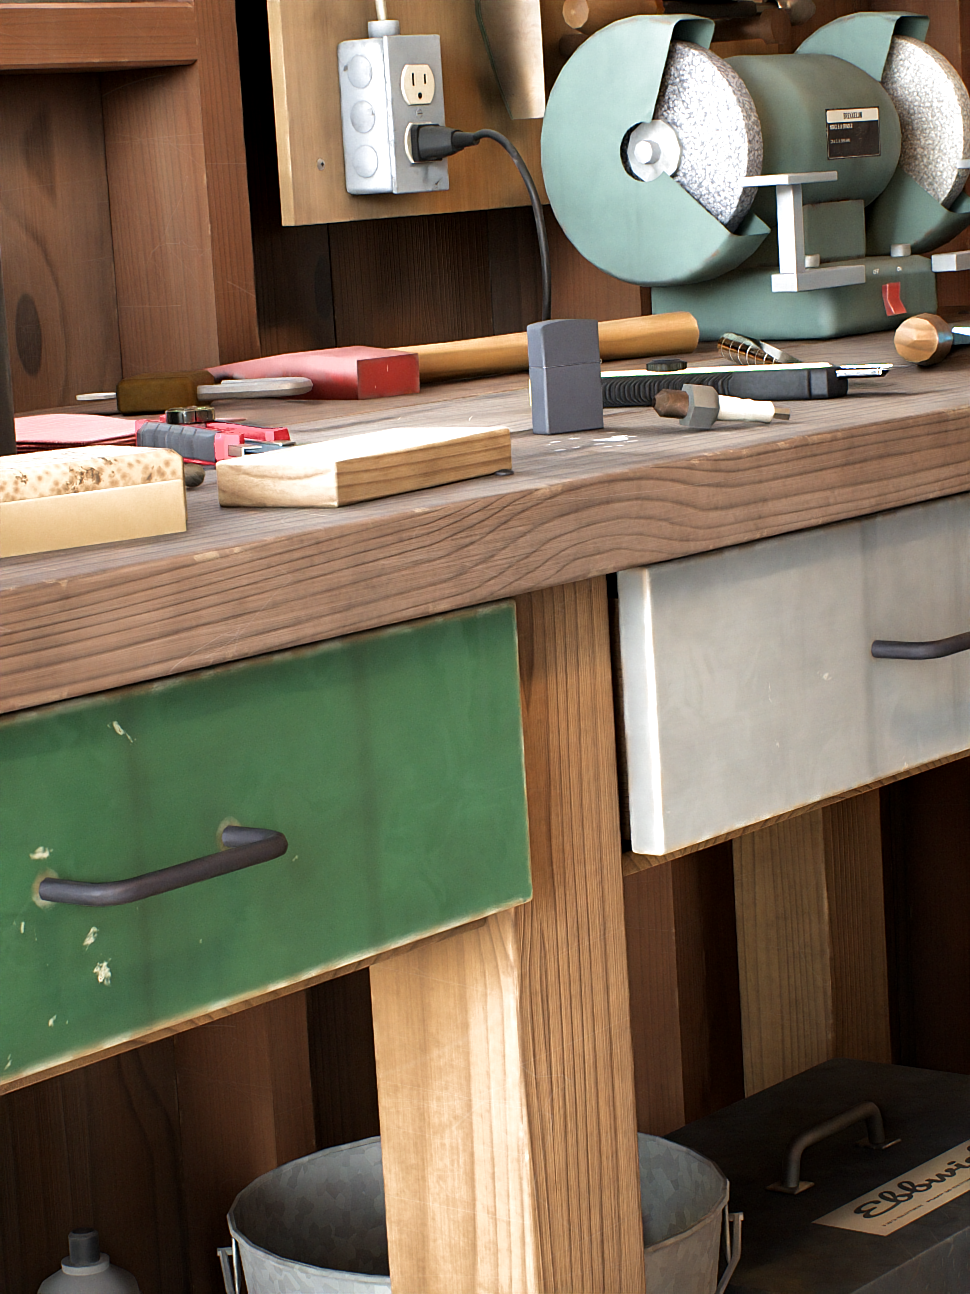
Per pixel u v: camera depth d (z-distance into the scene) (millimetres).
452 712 1434
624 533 1496
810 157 2309
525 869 1479
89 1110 2295
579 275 2635
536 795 1513
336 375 2021
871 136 2364
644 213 2265
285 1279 1757
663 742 1557
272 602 1315
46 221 2227
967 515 1765
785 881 2658
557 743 1523
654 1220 1928
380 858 1401
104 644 1243
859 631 1687
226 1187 2348
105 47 2137
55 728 1250
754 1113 2411
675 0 2502
